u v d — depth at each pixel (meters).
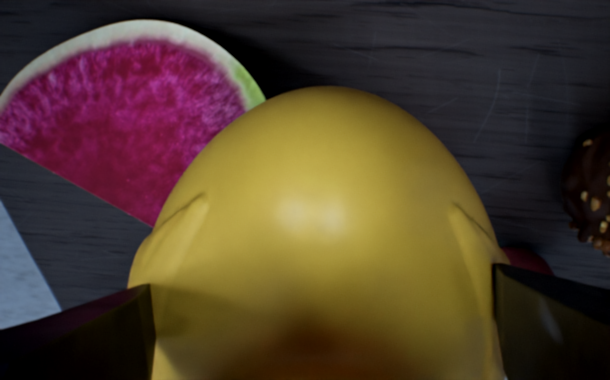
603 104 0.354
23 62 0.399
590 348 0.195
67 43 0.368
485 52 0.350
